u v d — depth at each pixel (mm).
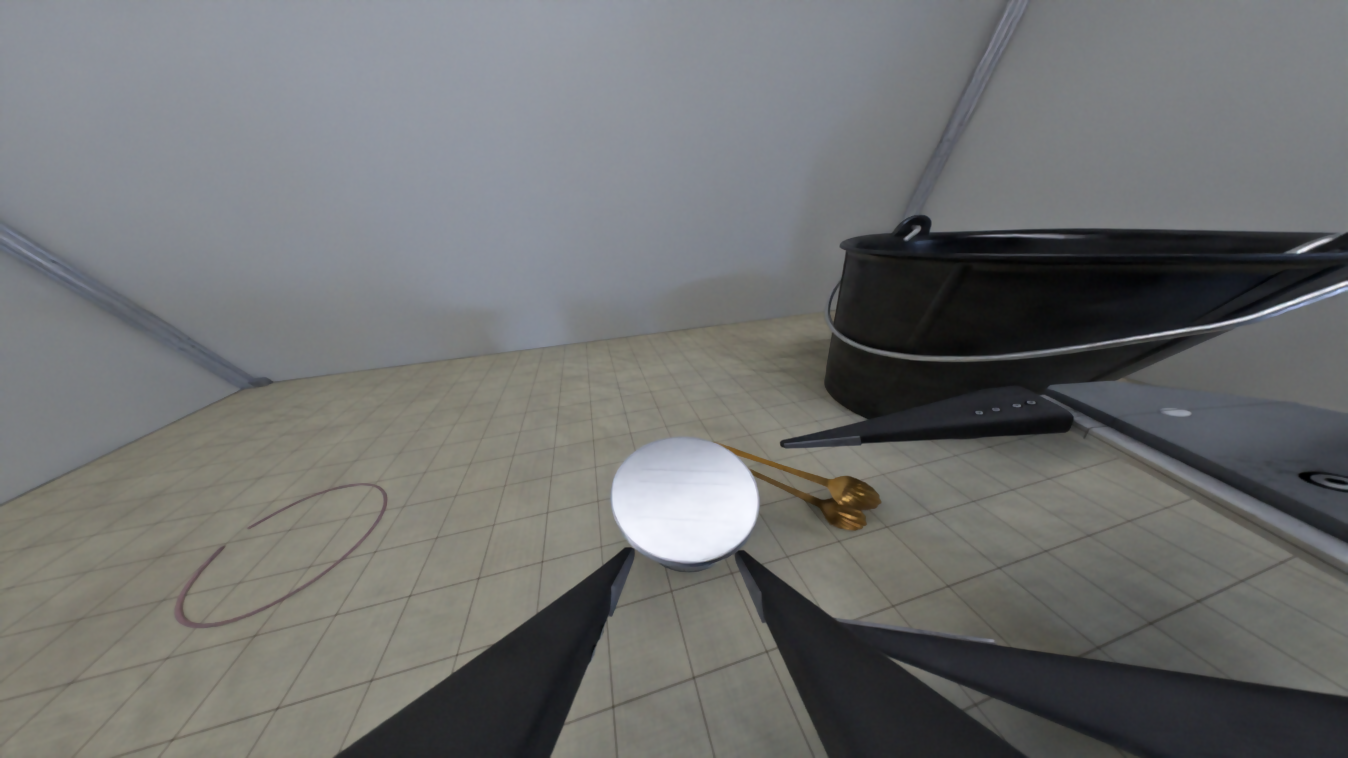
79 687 175
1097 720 58
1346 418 84
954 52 446
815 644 60
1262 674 155
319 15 297
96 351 391
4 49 271
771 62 404
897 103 475
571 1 328
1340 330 287
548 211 465
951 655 73
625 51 365
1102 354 200
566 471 310
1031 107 434
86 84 293
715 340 627
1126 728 56
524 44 342
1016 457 296
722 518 109
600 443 348
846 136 492
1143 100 352
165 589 223
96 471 349
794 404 399
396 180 397
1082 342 196
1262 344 323
